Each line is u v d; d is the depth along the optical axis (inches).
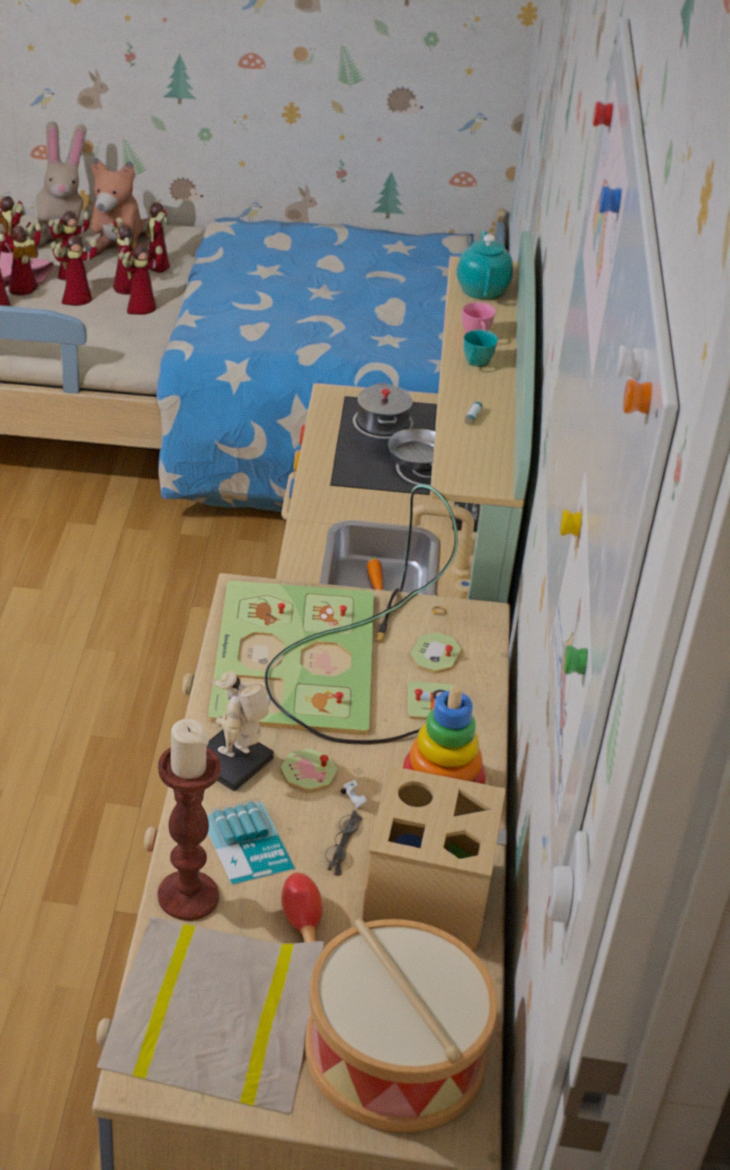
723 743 42.70
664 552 46.18
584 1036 51.39
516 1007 72.70
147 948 75.50
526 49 146.02
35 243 149.32
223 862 79.50
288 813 81.98
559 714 63.84
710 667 41.22
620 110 65.27
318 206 159.45
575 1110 53.84
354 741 85.63
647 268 52.56
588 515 61.39
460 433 97.46
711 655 40.97
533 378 94.29
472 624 93.09
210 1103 69.09
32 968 106.80
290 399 135.45
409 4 145.53
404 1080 65.45
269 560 140.08
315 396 122.47
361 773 84.06
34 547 142.20
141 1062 70.69
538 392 97.47
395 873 73.40
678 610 41.55
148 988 73.72
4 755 122.25
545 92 121.12
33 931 109.19
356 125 153.53
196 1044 71.35
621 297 58.46
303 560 106.93
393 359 136.02
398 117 152.25
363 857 79.61
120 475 150.46
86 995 105.04
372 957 69.74
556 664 66.87
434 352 137.08
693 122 49.28
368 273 148.73
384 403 117.42
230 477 140.61
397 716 87.31
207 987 73.71
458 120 151.32
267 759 84.45
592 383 64.81
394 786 75.94
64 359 139.37
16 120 159.95
